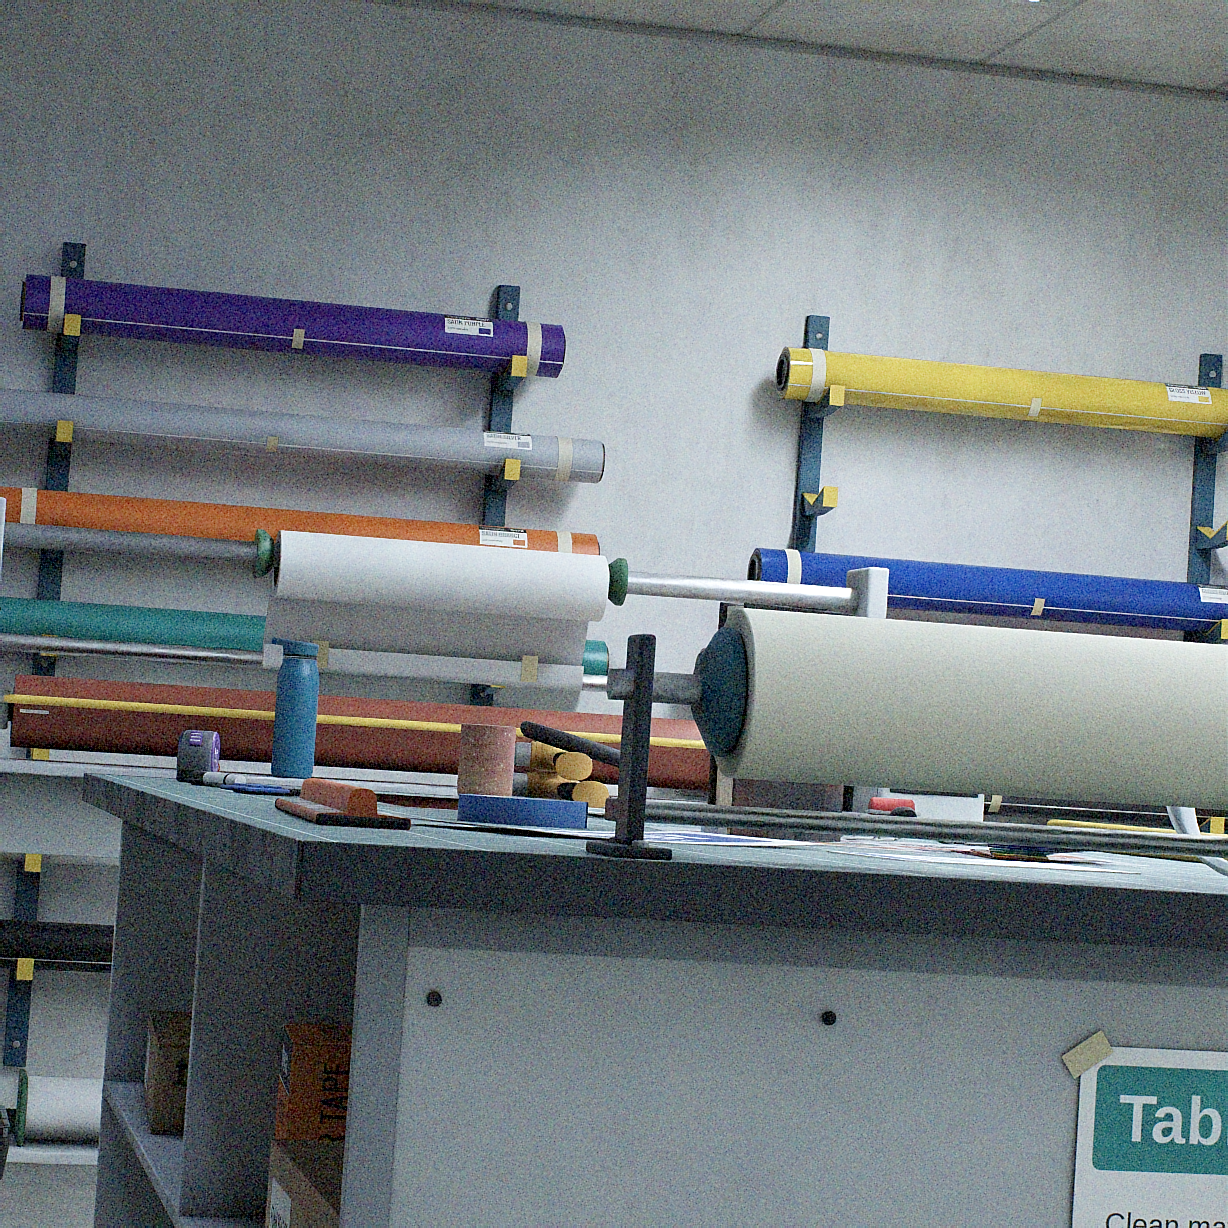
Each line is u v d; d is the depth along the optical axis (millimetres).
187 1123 3123
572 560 5853
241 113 7229
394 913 2063
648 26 7444
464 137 7341
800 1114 2122
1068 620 7491
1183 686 2161
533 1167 2081
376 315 7118
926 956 2142
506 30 7370
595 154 7409
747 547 7462
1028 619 7610
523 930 2082
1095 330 7670
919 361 7415
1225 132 7759
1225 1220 2183
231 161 7220
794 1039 2122
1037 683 2136
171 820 2921
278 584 5726
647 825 3233
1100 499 7660
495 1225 2074
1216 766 2167
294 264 7245
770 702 2092
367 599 5778
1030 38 7330
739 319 7474
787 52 7519
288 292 7240
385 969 2061
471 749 3901
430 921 2068
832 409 7340
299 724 5463
